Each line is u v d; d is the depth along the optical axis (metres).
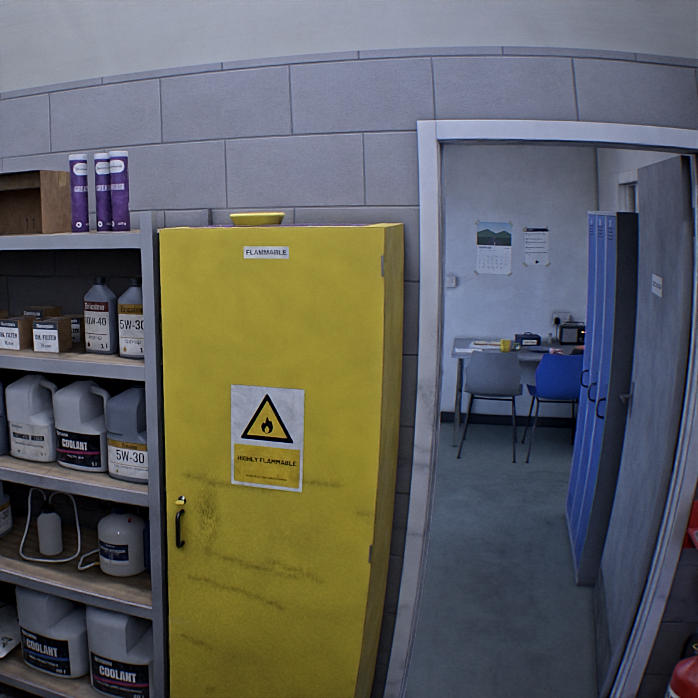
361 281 1.679
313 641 1.849
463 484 4.323
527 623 2.621
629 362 2.643
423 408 2.062
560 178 5.001
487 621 2.713
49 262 2.631
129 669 2.246
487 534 3.567
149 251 1.931
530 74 1.791
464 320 5.531
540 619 2.626
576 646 2.339
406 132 1.994
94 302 2.173
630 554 2.071
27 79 2.575
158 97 2.346
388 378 1.790
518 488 4.136
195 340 1.903
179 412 1.953
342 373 1.730
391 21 1.961
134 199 2.438
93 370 2.066
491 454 4.814
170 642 2.069
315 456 1.788
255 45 2.169
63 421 2.248
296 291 1.758
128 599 2.148
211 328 1.877
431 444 2.063
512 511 3.811
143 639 2.338
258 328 1.817
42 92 2.552
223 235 1.828
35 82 2.561
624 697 1.769
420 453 2.081
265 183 2.219
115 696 2.289
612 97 1.677
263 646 1.924
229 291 1.841
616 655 1.903
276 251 1.768
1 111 2.647
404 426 2.109
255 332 1.822
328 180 2.125
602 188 4.664
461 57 1.882
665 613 1.708
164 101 2.338
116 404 2.127
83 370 2.082
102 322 2.167
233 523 1.920
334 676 1.831
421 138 1.964
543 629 2.541
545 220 5.109
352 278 1.689
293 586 1.859
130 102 2.396
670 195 1.865
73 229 2.124
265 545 1.883
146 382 1.988
